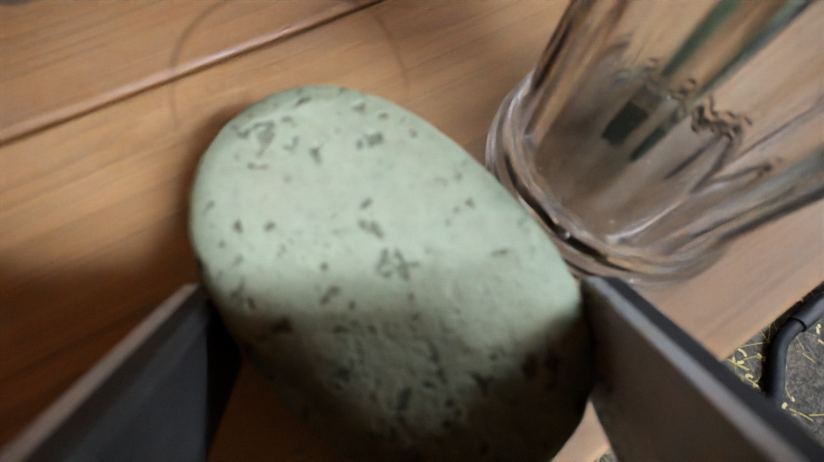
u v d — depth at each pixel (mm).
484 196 90
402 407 75
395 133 93
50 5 145
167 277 119
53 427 53
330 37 151
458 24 158
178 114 136
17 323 111
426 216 87
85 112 136
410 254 84
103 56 140
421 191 88
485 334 80
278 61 146
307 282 80
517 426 75
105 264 118
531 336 80
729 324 128
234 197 85
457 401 75
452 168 92
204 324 80
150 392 62
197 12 150
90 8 146
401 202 87
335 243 83
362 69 148
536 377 78
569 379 79
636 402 74
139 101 136
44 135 129
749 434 51
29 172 125
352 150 90
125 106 135
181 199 126
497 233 87
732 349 126
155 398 64
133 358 67
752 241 138
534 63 155
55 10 145
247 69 144
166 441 66
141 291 117
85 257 118
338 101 95
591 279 93
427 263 83
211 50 145
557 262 87
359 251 83
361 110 94
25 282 115
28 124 131
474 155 140
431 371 77
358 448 76
